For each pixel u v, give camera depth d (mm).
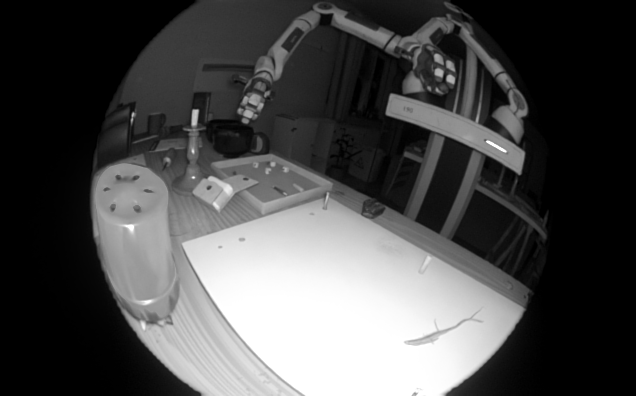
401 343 157
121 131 365
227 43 1302
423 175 898
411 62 544
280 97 2029
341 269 246
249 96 409
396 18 1966
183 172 425
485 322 167
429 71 414
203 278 184
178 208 304
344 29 611
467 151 743
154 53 785
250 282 199
